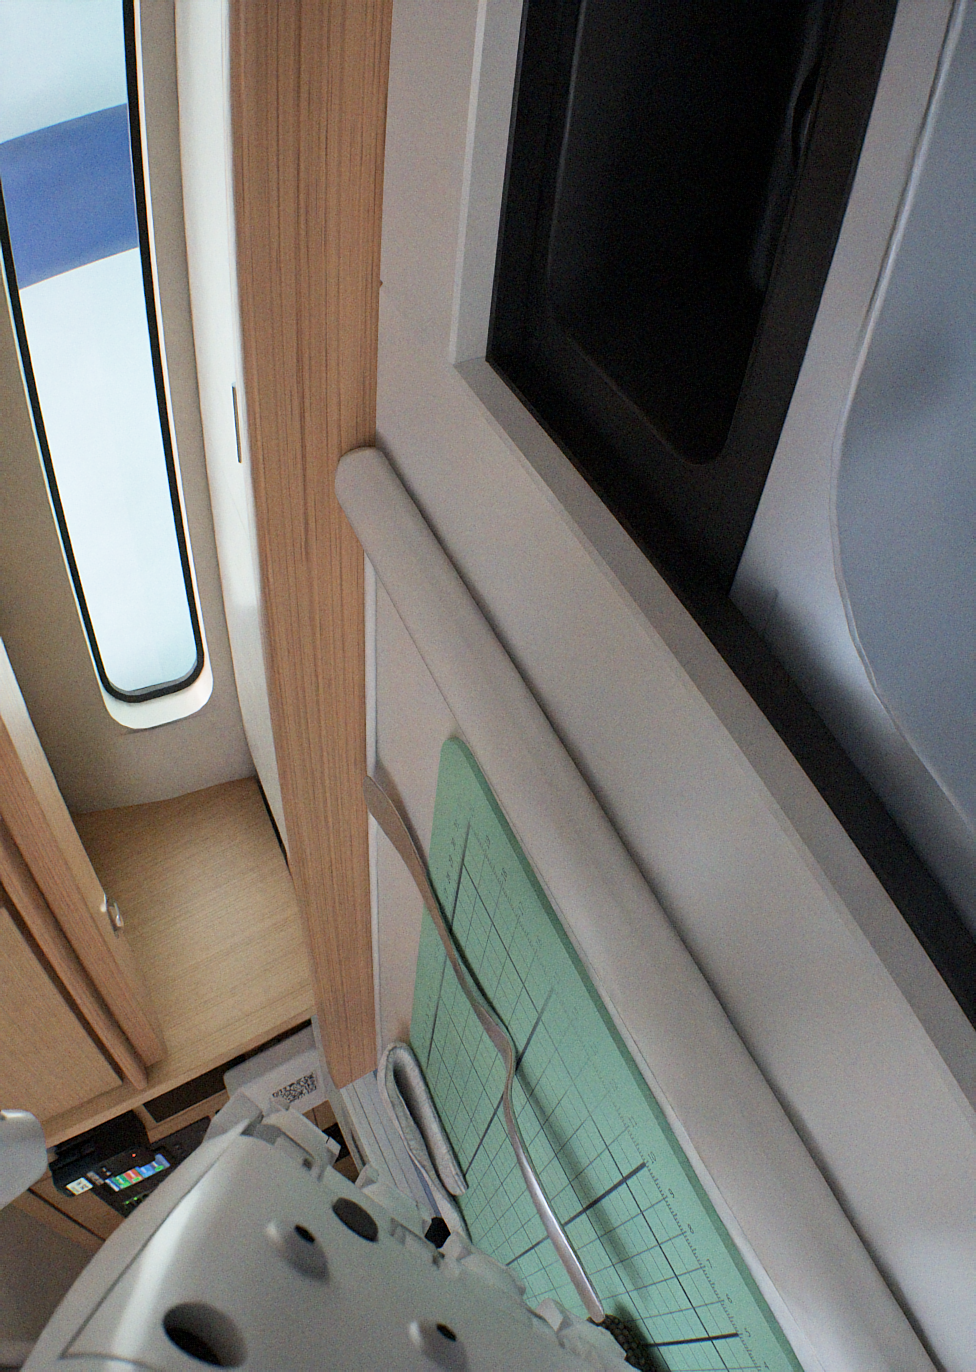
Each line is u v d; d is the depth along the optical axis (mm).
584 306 177
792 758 129
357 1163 782
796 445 123
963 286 110
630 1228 217
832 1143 126
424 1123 436
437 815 270
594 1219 243
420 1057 416
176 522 596
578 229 167
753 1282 162
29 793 364
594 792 175
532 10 133
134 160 411
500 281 173
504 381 182
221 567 588
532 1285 352
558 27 138
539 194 164
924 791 116
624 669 152
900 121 86
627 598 147
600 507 160
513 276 174
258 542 241
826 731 132
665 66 150
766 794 125
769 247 195
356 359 218
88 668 612
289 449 223
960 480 141
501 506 179
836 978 118
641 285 185
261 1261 54
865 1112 117
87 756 674
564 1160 253
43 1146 99
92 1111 564
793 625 135
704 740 135
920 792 116
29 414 457
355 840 367
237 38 145
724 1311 175
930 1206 105
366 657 292
